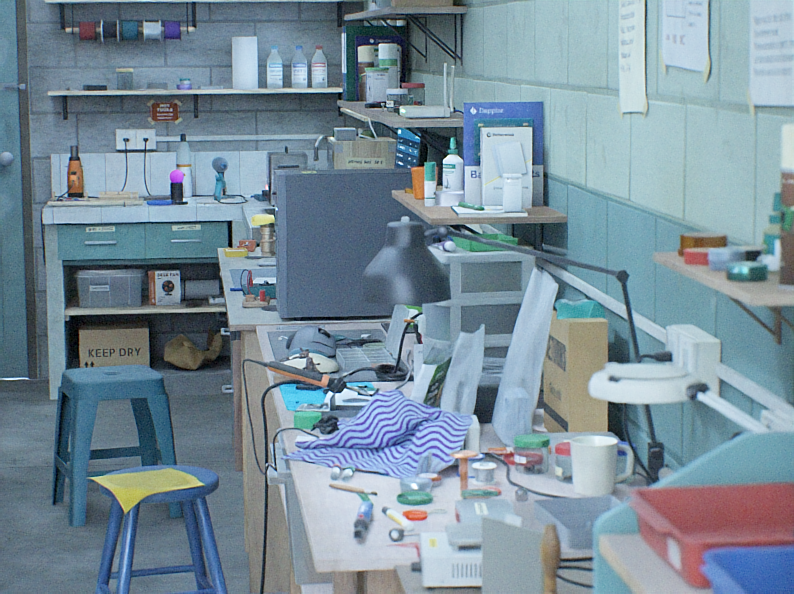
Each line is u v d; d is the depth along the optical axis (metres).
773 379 2.750
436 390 3.879
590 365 3.624
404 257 3.193
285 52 8.880
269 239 7.002
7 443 7.510
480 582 2.719
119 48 8.800
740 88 2.886
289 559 5.318
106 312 8.431
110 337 8.541
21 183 8.828
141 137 8.814
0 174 8.812
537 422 3.914
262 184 8.930
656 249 3.427
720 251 2.565
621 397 2.293
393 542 2.984
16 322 8.903
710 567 1.733
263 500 5.405
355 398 4.105
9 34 8.740
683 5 3.181
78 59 8.787
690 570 1.843
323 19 8.881
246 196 8.781
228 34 8.843
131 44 8.804
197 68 8.848
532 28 4.601
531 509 3.187
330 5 8.875
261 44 8.864
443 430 3.481
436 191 4.553
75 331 8.937
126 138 8.782
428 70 6.591
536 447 3.424
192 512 4.947
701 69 3.087
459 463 3.436
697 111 3.131
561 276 4.253
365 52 6.927
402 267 3.183
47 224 8.338
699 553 1.832
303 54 8.890
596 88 3.904
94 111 8.824
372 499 3.266
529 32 4.642
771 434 2.062
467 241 4.055
